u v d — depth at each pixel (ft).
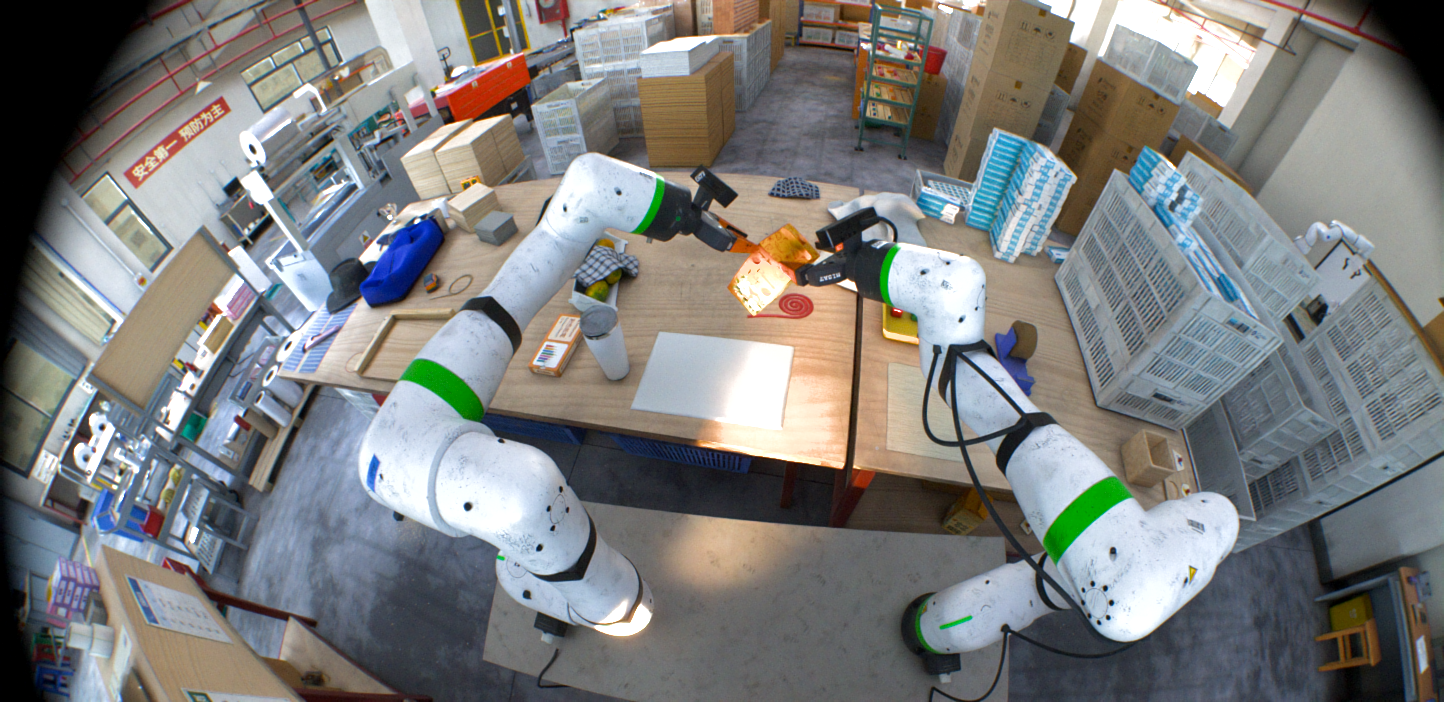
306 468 5.661
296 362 3.751
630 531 3.219
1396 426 1.601
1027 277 4.285
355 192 6.425
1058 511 1.297
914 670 2.764
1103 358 3.500
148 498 4.848
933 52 8.499
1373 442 1.813
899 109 10.200
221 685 1.266
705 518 3.279
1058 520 1.294
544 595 2.213
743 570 3.106
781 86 13.439
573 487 5.676
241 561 4.609
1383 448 1.661
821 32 17.324
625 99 9.628
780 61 15.888
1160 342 2.515
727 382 3.461
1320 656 3.677
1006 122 7.018
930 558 3.144
